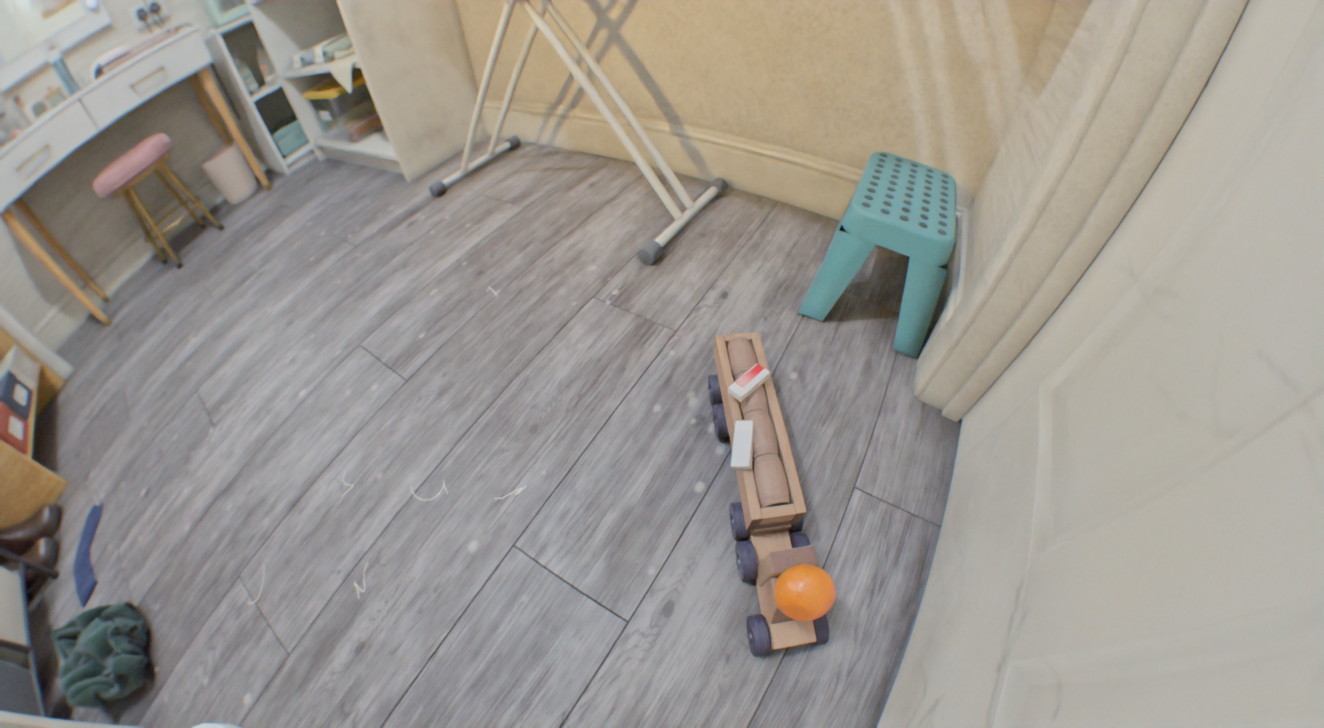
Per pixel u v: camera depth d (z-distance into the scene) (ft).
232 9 2.948
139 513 1.723
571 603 1.685
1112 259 1.079
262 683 1.313
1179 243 0.754
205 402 2.289
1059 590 0.820
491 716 1.386
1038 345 1.510
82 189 2.572
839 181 3.061
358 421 2.216
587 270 2.944
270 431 2.159
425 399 2.310
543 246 3.131
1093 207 1.114
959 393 2.043
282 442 2.115
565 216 3.372
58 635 0.921
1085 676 0.611
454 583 1.712
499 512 1.924
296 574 1.660
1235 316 0.516
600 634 1.610
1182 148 0.736
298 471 2.006
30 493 1.413
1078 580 0.768
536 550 1.820
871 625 1.597
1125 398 0.858
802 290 2.806
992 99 2.068
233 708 1.206
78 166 2.412
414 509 1.915
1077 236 1.202
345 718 1.297
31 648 0.781
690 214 3.194
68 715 0.831
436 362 2.473
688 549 1.830
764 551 1.716
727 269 2.931
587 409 2.268
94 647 0.972
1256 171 0.468
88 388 2.379
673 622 1.642
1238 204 0.526
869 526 1.864
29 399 1.713
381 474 2.021
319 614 1.563
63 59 1.493
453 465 2.065
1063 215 1.205
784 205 3.445
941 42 1.994
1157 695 0.410
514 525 1.888
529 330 2.613
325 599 1.606
